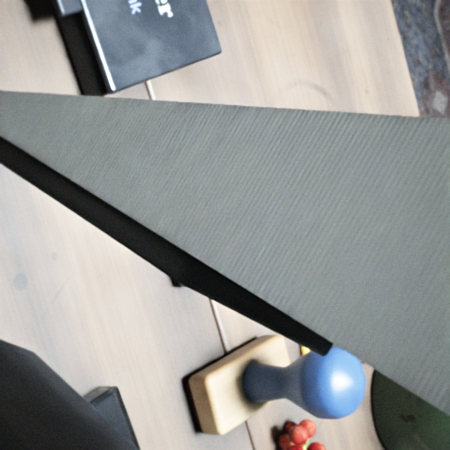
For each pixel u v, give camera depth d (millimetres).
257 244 59
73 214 415
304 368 425
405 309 51
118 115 74
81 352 411
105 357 420
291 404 506
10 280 389
